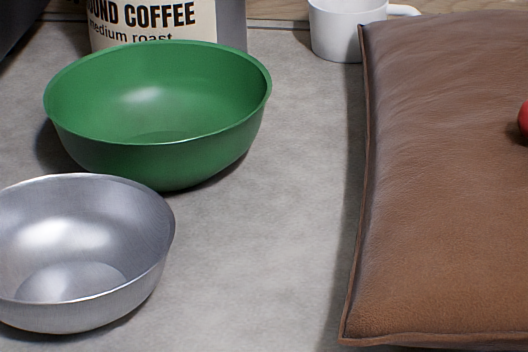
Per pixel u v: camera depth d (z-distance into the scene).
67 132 0.847
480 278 0.664
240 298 0.773
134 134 0.965
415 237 0.691
